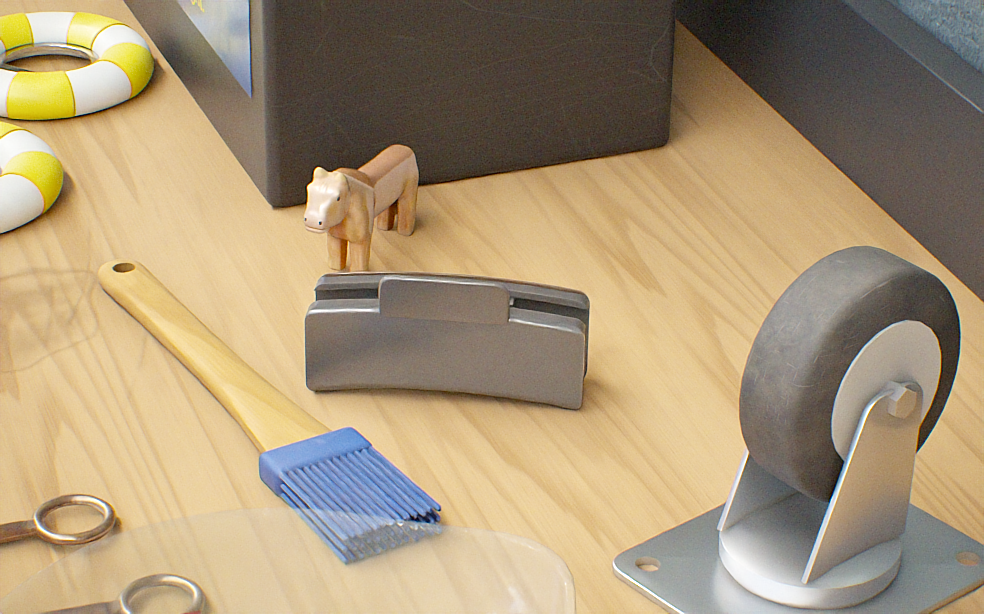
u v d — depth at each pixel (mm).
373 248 982
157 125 1076
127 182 1027
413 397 885
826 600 771
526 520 819
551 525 817
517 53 1017
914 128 985
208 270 963
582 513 824
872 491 772
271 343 916
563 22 1019
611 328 931
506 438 863
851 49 1025
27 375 892
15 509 818
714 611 773
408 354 873
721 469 849
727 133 1081
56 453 848
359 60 991
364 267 960
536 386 874
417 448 856
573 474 844
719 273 970
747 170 1050
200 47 1066
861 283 748
